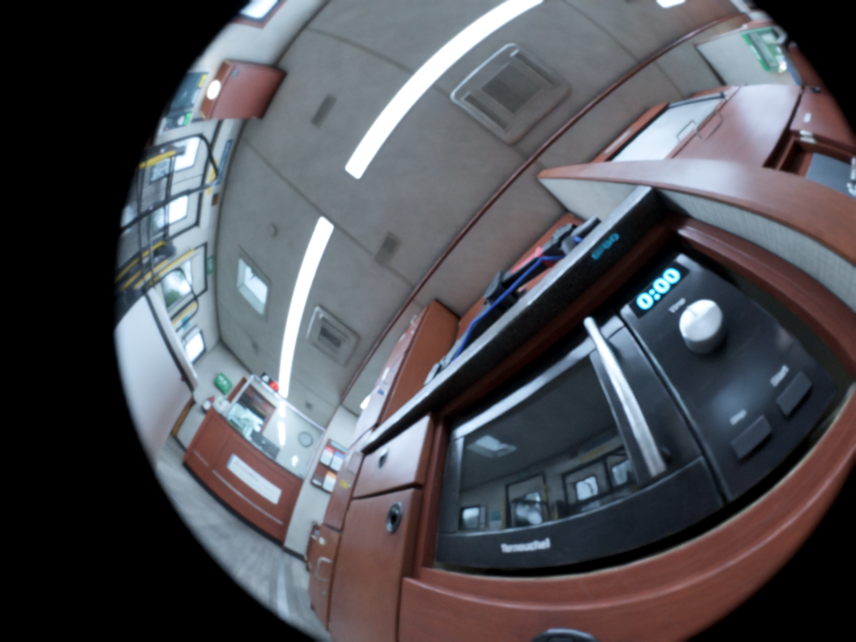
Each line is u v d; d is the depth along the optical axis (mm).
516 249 1489
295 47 620
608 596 57
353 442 890
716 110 376
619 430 178
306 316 1894
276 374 2382
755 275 129
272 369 2338
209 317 1680
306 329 1970
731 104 350
